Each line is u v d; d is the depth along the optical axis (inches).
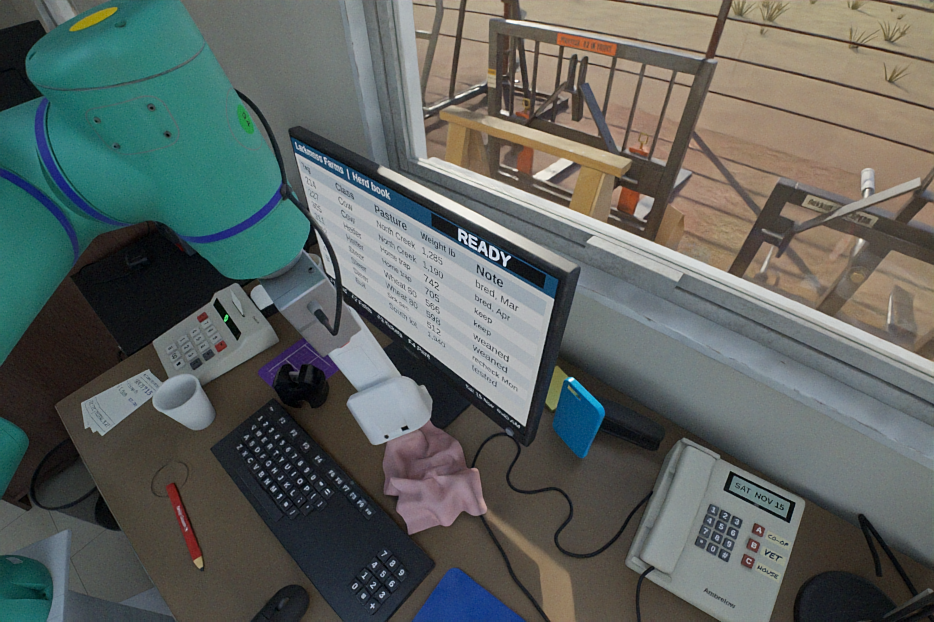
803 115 116.32
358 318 20.07
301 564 23.48
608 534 24.99
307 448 27.89
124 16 8.08
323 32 30.31
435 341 26.02
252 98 43.15
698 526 23.56
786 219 66.22
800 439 25.35
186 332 34.44
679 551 21.99
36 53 7.86
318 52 32.06
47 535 50.65
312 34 31.20
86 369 51.97
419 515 25.33
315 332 15.84
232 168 10.93
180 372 31.97
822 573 22.68
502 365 22.08
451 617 21.99
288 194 12.70
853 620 20.77
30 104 9.53
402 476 26.70
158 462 27.96
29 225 8.89
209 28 40.14
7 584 22.46
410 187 20.01
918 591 22.20
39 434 50.44
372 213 23.17
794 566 23.48
